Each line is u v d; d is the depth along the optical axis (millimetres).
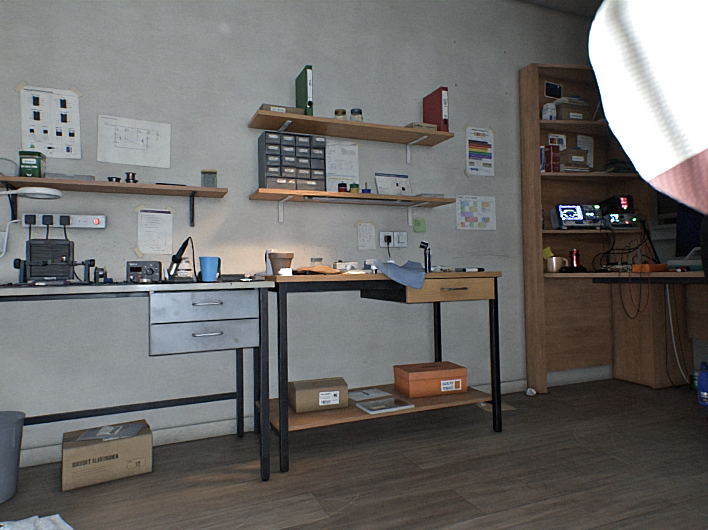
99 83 2149
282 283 1881
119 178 2061
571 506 1568
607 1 236
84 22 2135
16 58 2033
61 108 2088
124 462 1854
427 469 1864
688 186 263
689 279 2462
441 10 2886
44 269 1855
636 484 1724
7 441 1688
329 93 2583
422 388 2323
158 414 2202
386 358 2670
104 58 2161
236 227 2365
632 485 1716
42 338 2035
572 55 3299
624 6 250
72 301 2082
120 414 2141
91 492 1738
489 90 3012
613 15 249
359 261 2623
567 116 3060
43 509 1626
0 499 1678
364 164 2653
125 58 2194
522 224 3077
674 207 3366
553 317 3138
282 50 2487
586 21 3359
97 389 2109
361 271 2084
